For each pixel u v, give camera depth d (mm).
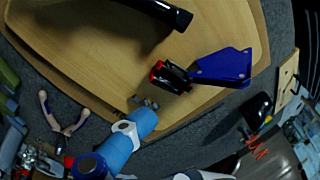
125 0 105
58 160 401
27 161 256
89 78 184
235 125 389
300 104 2526
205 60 182
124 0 105
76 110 241
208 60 179
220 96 273
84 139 311
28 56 140
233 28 164
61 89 196
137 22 146
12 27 91
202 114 311
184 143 382
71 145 327
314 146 1984
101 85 196
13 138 216
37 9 96
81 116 232
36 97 199
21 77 162
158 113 257
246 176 1161
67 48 146
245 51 156
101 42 153
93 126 280
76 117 254
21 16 89
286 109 2315
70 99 221
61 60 154
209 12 146
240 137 477
